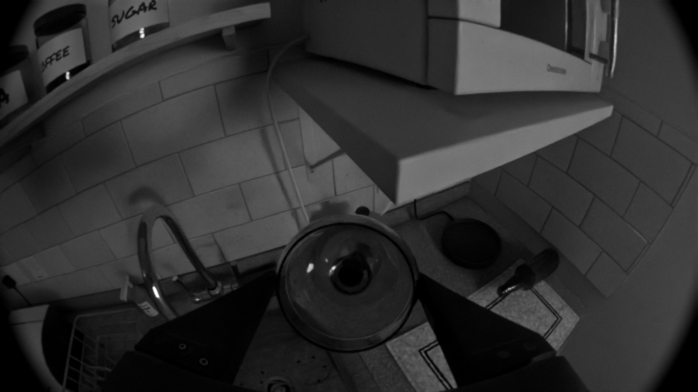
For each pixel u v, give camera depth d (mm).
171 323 70
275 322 568
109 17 157
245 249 586
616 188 333
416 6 139
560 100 221
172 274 525
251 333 88
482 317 84
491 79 147
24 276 232
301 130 496
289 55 412
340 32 254
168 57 320
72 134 259
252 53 382
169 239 479
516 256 615
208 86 378
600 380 299
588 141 391
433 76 152
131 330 416
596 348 354
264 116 452
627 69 233
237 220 537
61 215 296
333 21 260
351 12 217
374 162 130
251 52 380
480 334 73
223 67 372
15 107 102
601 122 342
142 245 240
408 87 211
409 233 733
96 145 304
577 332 442
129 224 412
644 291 239
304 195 581
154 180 405
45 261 284
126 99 306
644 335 206
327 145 541
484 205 809
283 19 378
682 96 124
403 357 432
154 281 233
